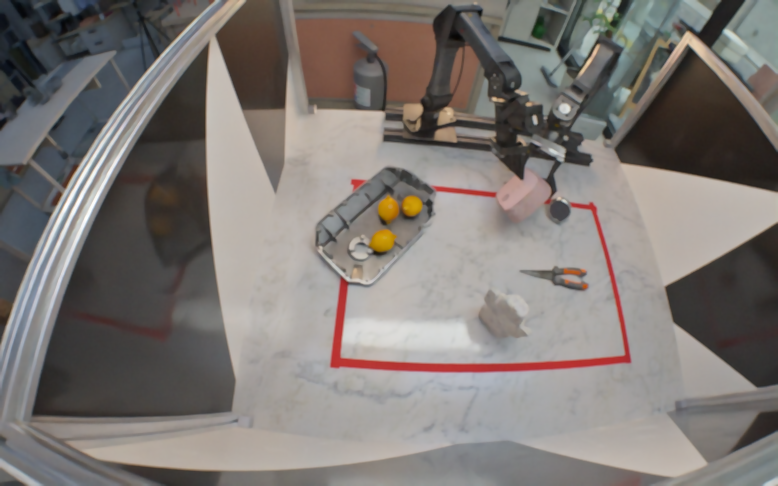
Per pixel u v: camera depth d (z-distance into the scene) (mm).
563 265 870
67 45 2795
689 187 741
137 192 353
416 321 784
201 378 528
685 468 216
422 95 1979
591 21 1883
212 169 556
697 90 663
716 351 585
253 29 623
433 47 1649
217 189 585
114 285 316
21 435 128
